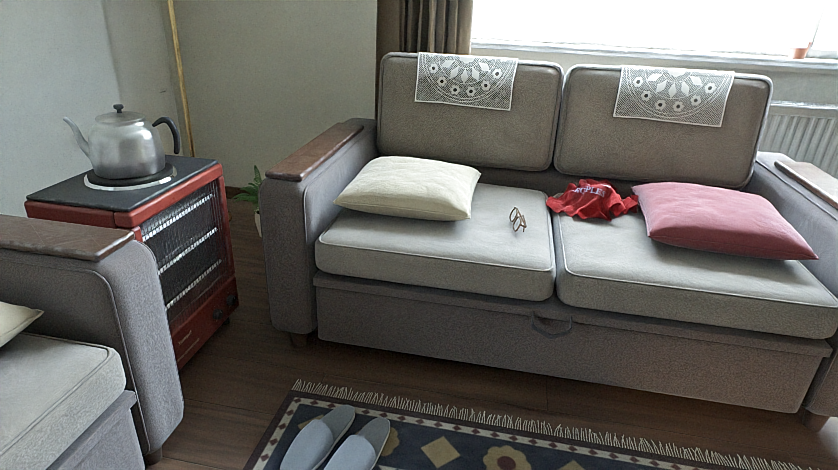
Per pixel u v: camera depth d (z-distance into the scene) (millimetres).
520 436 1390
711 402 1541
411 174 1587
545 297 1366
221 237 1676
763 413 1508
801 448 1395
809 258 1311
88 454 977
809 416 1447
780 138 2099
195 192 1551
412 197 1491
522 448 1349
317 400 1482
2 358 928
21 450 794
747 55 2105
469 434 1385
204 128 2699
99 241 1021
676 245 1404
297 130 2602
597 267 1338
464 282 1385
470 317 1465
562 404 1510
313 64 2448
